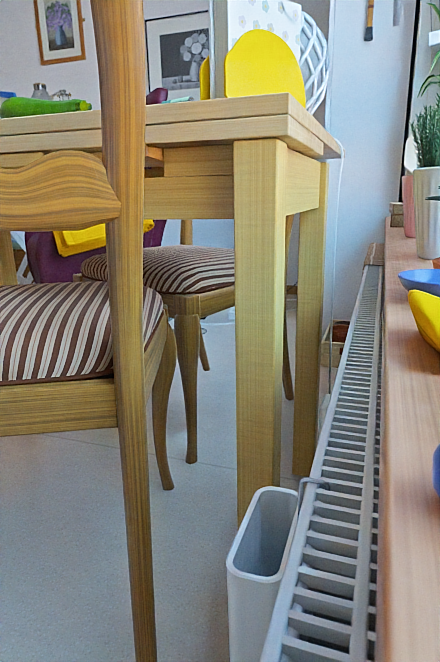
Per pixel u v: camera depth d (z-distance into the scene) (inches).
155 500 39.75
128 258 19.04
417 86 63.20
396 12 54.92
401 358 10.87
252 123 18.62
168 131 19.84
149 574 23.18
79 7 116.06
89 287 30.60
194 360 41.38
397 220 49.39
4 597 30.40
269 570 14.08
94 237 76.85
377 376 17.18
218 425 52.42
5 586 31.27
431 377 9.73
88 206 17.77
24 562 33.29
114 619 28.65
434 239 25.38
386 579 4.75
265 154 19.01
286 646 7.08
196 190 21.87
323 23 100.22
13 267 48.73
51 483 42.44
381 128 70.70
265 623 10.41
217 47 20.79
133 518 22.64
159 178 22.31
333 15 68.65
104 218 18.13
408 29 66.08
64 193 17.43
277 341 21.72
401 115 69.34
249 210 19.89
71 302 26.23
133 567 22.97
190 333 40.07
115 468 44.56
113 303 19.83
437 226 24.99
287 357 55.43
